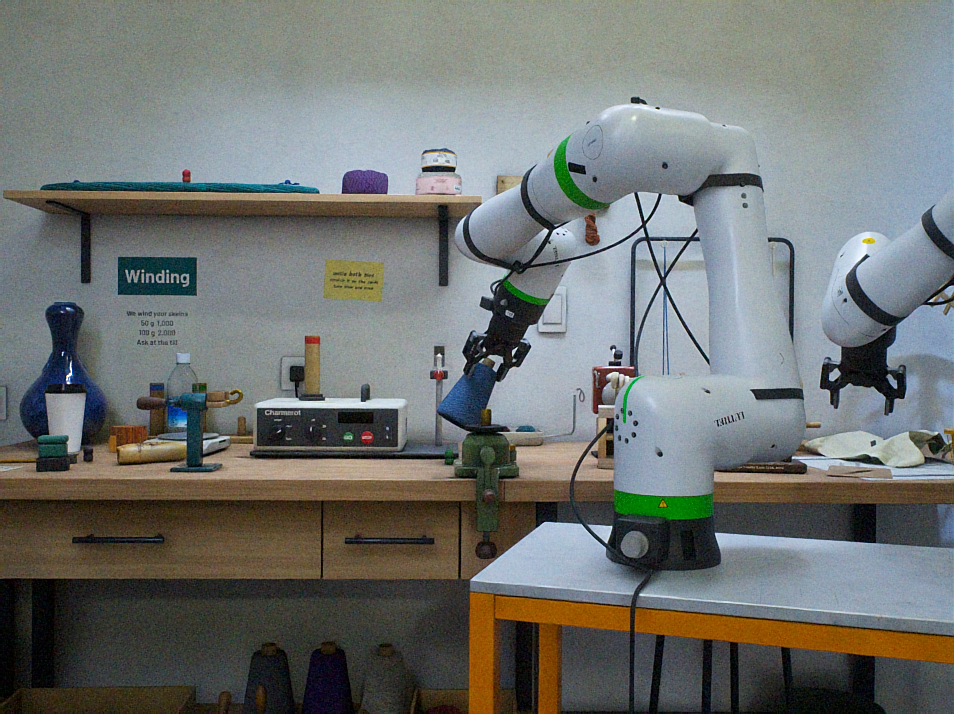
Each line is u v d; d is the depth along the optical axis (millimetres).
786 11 2411
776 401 1322
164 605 2404
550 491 1694
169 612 2404
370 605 2412
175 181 2391
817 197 2418
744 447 1286
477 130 2402
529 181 1510
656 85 2408
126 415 2397
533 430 2324
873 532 2350
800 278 2419
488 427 1742
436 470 1814
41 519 1787
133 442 2078
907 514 2431
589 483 1695
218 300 2397
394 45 2396
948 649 1006
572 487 1299
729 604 1072
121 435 2075
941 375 2428
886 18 2415
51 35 2382
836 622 1038
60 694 2161
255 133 2393
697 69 2409
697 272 2415
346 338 2403
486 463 1648
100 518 1789
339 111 2396
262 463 1905
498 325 1852
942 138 2421
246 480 1685
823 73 2414
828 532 2429
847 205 2419
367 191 2216
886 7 2414
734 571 1220
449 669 2417
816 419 2425
